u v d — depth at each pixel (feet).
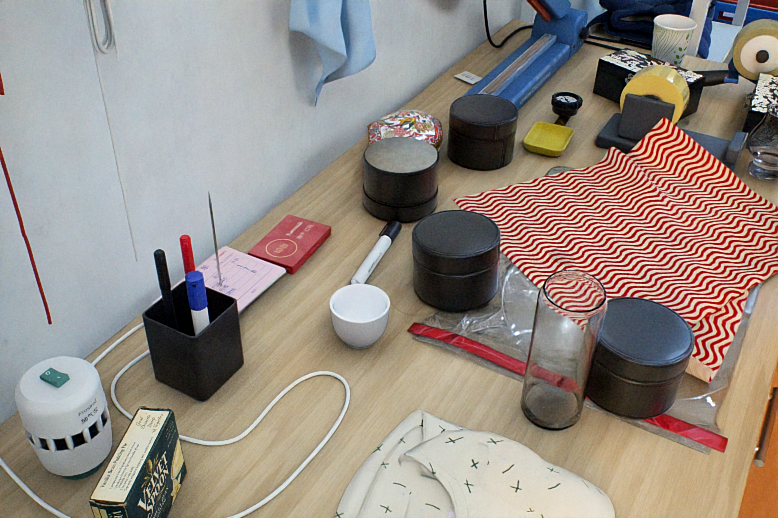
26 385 2.435
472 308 3.305
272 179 3.974
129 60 2.905
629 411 2.851
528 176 4.223
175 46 3.090
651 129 4.309
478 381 3.020
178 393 2.940
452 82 5.135
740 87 5.166
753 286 3.516
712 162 4.212
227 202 3.702
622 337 2.803
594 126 4.691
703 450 2.778
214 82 3.358
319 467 2.686
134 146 3.062
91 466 2.573
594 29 7.742
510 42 5.689
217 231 3.703
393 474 2.651
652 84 4.238
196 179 3.452
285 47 3.726
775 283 3.536
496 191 4.090
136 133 3.050
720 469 2.714
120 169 2.898
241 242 3.699
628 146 4.391
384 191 3.754
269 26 3.570
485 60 5.426
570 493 2.516
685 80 4.294
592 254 3.669
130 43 2.884
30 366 2.942
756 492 3.971
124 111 2.961
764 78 4.730
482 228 3.303
